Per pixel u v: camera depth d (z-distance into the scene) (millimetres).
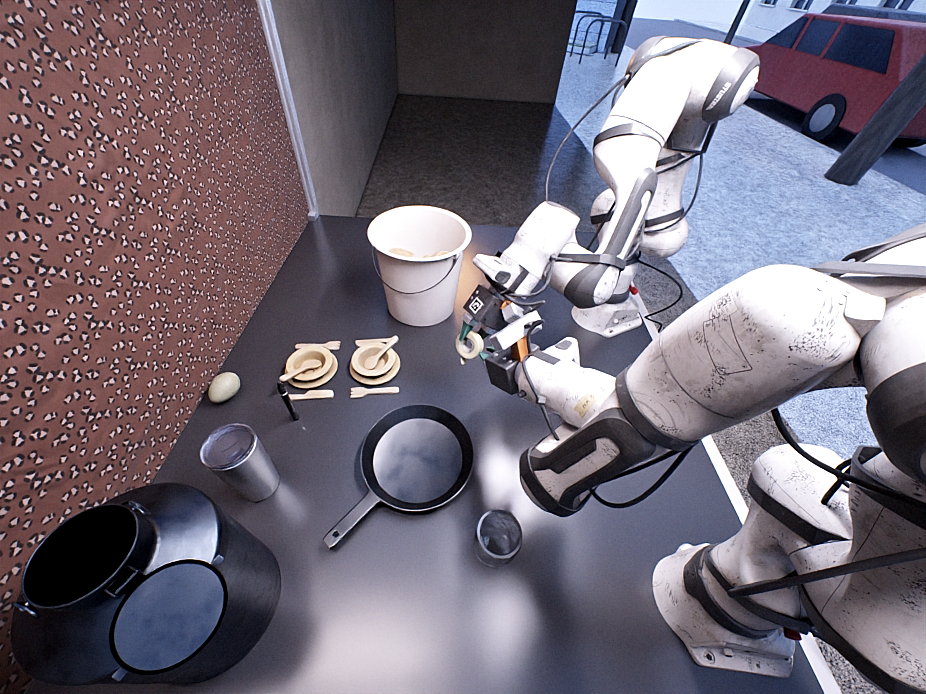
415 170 3860
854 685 1210
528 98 5957
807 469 440
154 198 713
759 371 275
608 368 1031
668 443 353
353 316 1114
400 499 745
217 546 445
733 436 1843
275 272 1225
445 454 818
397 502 729
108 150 614
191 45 789
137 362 695
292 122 1246
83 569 478
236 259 998
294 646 584
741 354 278
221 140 907
